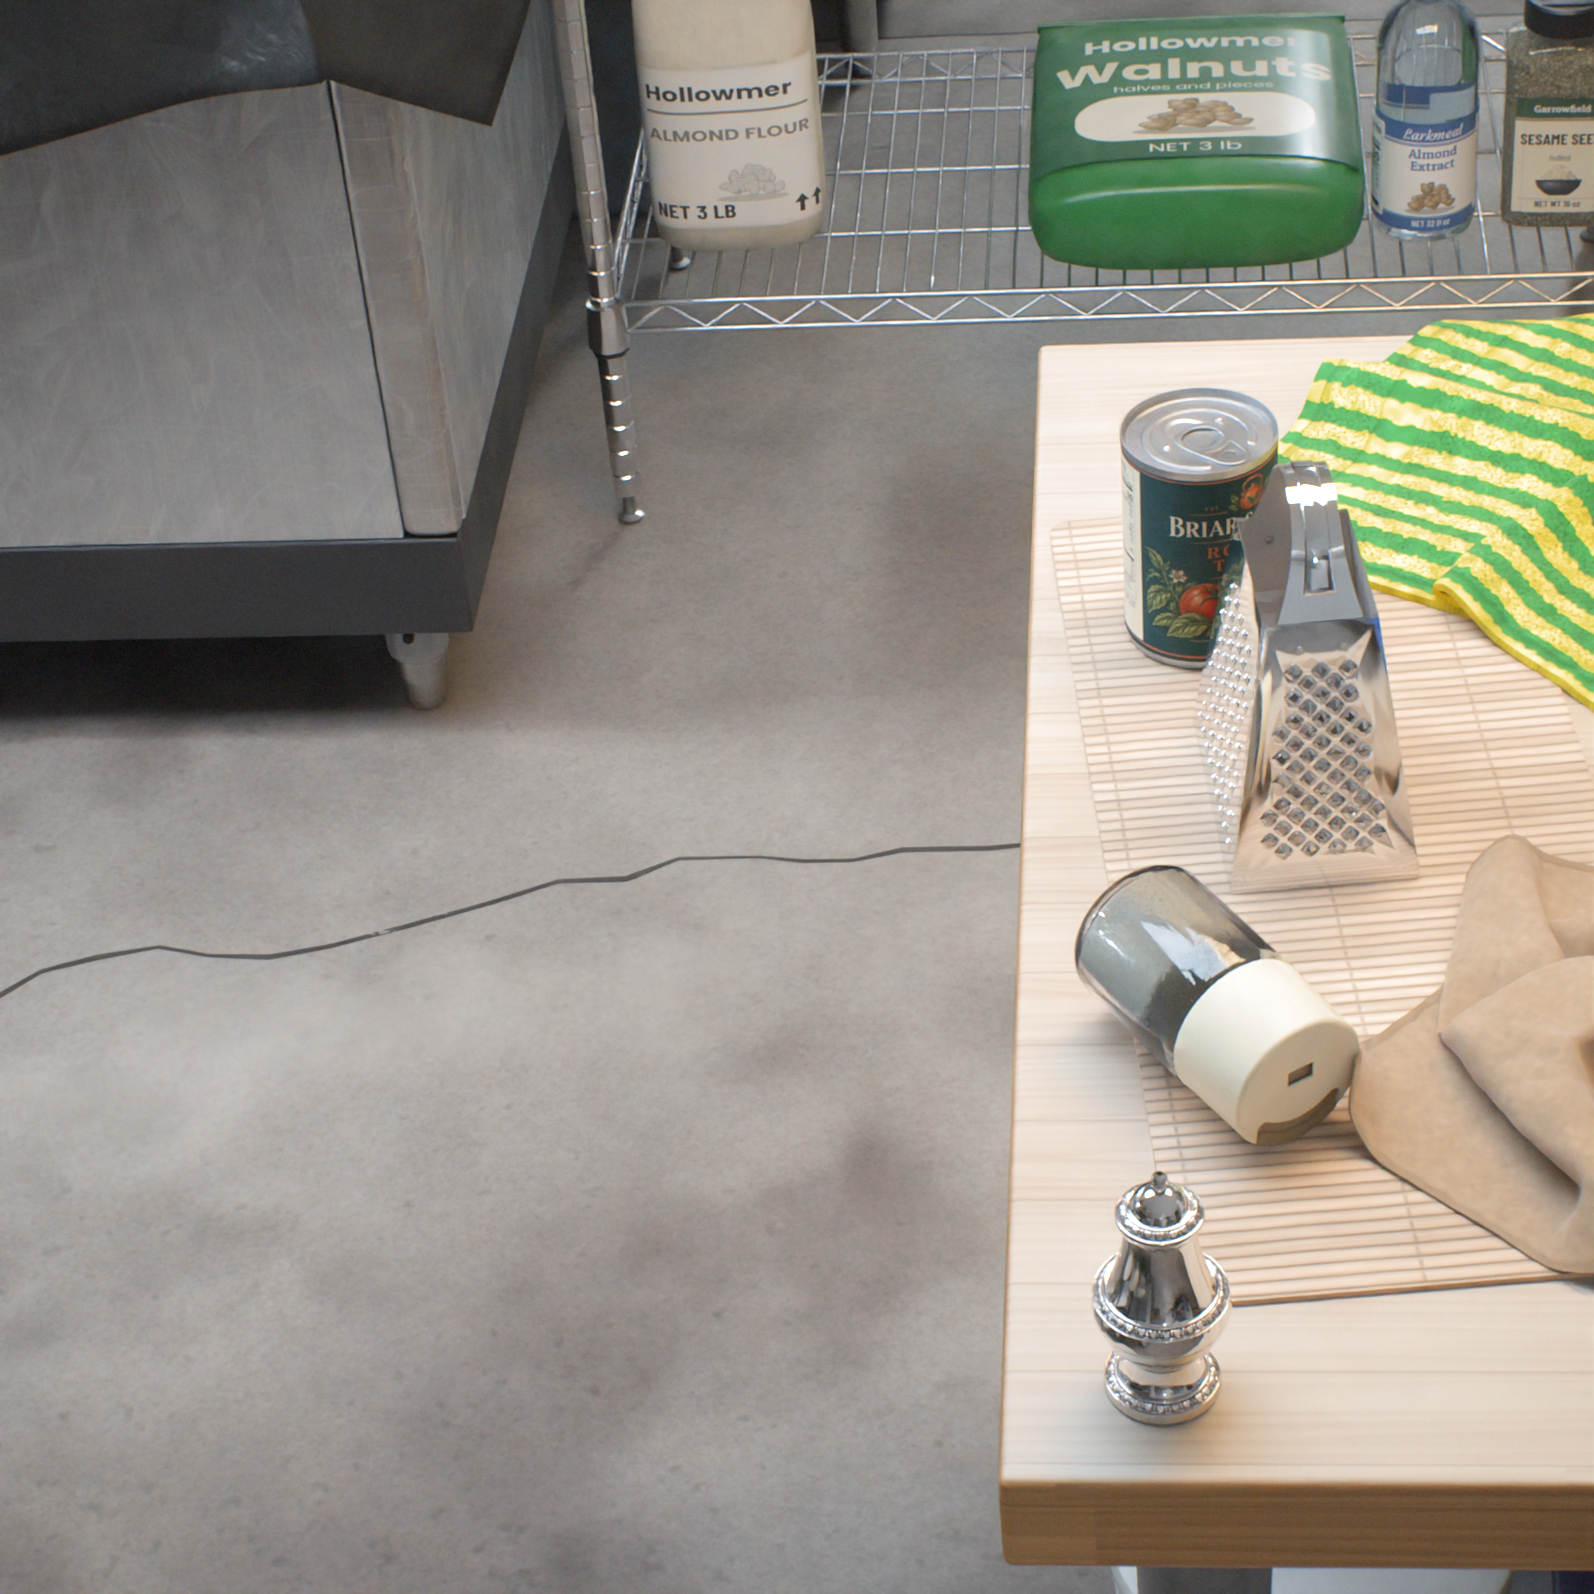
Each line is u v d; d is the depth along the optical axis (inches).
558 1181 101.61
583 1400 95.16
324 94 102.33
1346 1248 51.50
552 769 116.29
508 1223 100.47
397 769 116.93
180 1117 104.90
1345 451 67.03
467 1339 97.19
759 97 119.65
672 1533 91.44
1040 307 135.91
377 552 111.87
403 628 113.60
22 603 114.12
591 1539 91.49
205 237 105.50
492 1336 97.20
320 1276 99.45
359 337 107.21
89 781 117.73
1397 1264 51.18
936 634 120.33
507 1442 94.23
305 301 106.58
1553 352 69.08
